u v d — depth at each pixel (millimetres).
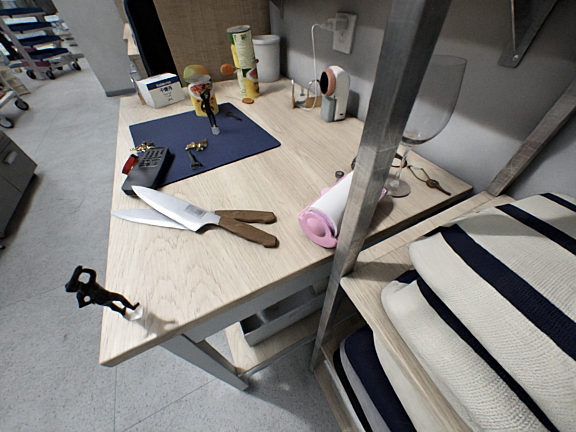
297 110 759
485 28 370
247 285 324
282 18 895
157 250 369
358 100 679
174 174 509
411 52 122
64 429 817
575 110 306
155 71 954
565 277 178
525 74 347
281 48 982
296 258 354
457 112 449
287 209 430
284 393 876
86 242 1413
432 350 192
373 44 567
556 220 236
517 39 330
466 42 398
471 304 171
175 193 469
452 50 421
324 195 357
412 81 136
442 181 480
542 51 324
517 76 355
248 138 620
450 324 196
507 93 373
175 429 811
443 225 243
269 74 949
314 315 829
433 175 495
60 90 3519
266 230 395
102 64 3032
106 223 1523
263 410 842
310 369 909
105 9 2740
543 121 328
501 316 160
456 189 461
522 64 346
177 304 306
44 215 1588
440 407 213
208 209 434
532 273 180
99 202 1673
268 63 918
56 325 1069
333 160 544
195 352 434
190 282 329
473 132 436
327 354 562
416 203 435
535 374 142
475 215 240
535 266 184
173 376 921
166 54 934
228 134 638
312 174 506
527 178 387
